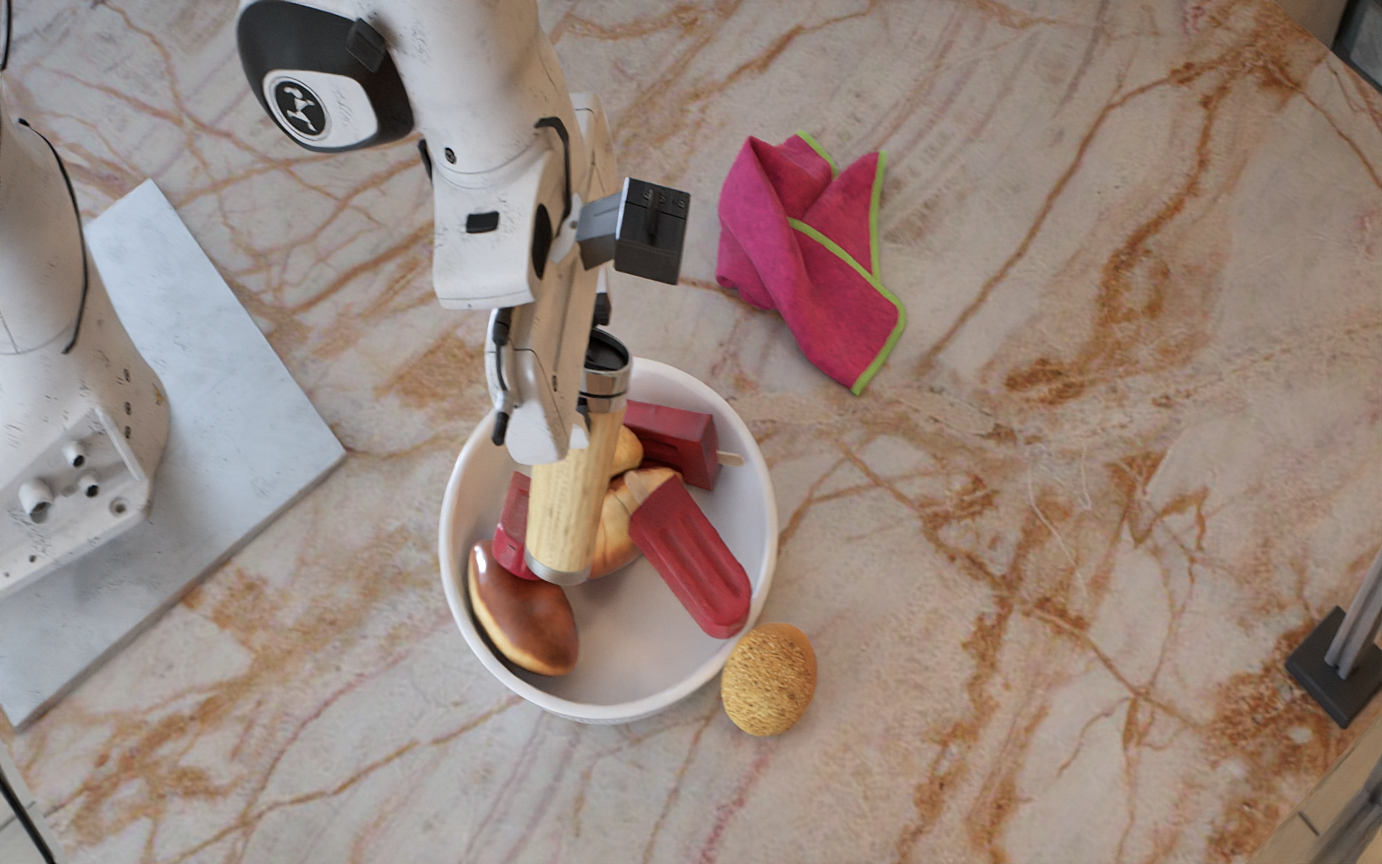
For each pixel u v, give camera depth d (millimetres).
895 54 1481
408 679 1259
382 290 1403
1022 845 1188
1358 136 1424
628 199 984
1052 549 1280
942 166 1430
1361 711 1218
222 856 1209
